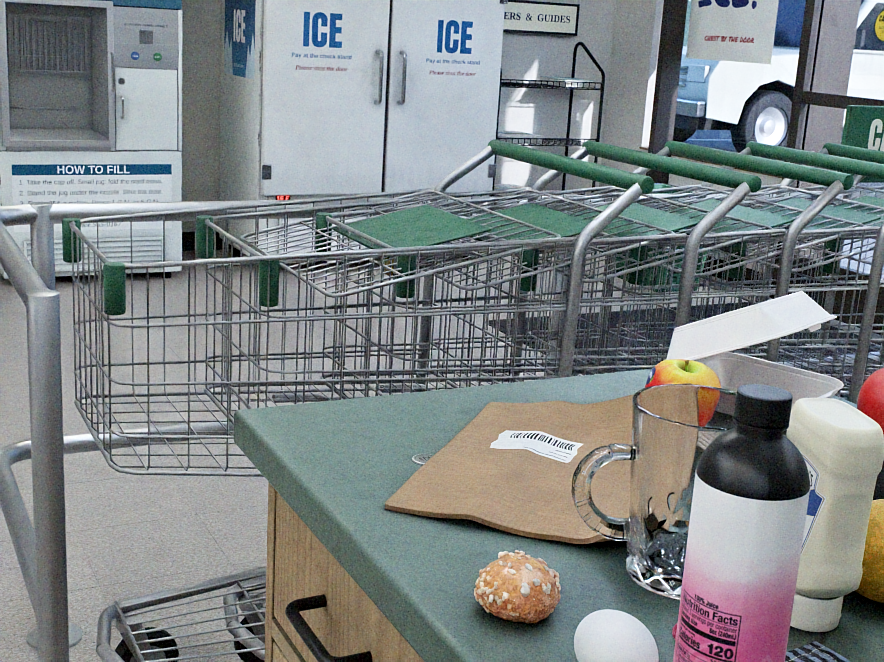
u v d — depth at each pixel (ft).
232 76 19.086
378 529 2.876
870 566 2.564
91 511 9.796
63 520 5.214
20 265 5.455
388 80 18.722
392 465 3.290
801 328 3.666
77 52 17.918
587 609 2.544
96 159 17.125
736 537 1.759
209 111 19.883
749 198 8.414
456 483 3.136
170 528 9.570
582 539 2.831
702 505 1.796
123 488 10.295
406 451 3.402
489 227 7.289
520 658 2.331
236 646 7.517
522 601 2.429
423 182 19.409
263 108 17.907
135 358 14.044
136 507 9.926
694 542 1.822
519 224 7.264
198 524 9.675
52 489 5.128
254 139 18.276
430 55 18.874
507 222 7.344
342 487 3.117
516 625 2.458
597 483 3.206
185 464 10.914
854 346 7.613
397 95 18.795
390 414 3.709
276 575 3.703
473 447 3.422
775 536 1.752
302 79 18.012
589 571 2.722
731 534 1.761
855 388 7.667
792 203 8.624
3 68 16.173
